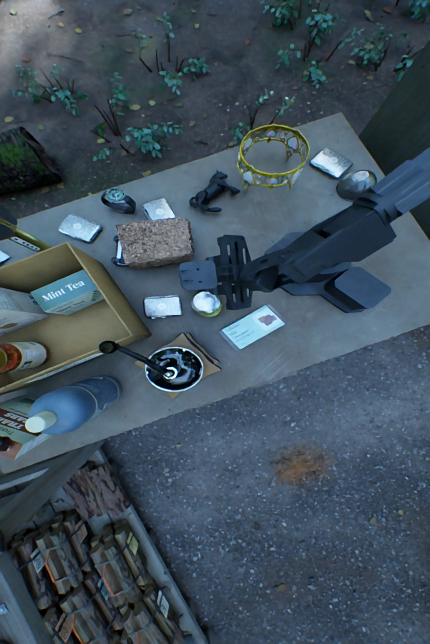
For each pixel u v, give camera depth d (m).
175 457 1.435
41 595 1.061
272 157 0.563
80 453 1.198
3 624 0.544
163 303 0.520
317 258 0.241
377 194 0.205
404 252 0.546
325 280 0.532
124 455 1.436
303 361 0.529
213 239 0.549
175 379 0.379
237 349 0.527
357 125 1.580
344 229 0.215
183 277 0.279
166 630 1.173
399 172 0.196
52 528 1.209
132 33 1.627
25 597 0.568
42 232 0.552
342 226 0.225
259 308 0.529
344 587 1.379
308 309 0.537
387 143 0.616
